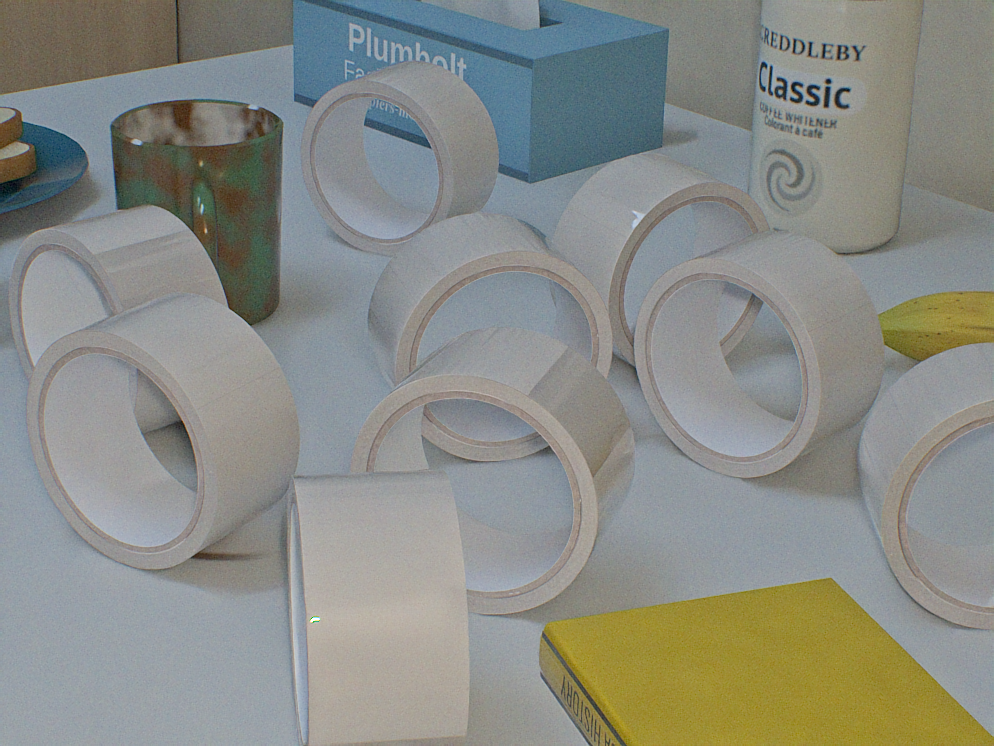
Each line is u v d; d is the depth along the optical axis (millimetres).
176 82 1406
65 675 719
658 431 917
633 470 776
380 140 1298
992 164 1238
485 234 865
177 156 960
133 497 814
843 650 707
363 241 1112
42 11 1818
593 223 944
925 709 674
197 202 942
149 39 1897
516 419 898
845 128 1098
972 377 748
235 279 992
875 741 656
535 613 768
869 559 814
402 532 632
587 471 730
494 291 1066
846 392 849
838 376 841
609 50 1240
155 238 860
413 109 1069
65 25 1837
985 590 774
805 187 1115
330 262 1098
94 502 803
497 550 792
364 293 1058
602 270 933
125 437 827
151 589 776
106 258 842
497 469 877
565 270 859
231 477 756
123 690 712
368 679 622
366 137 1303
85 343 764
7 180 1164
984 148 1240
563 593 782
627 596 782
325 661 618
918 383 764
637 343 890
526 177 1228
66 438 803
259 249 996
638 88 1269
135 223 865
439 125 1067
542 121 1219
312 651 617
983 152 1241
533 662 736
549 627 717
